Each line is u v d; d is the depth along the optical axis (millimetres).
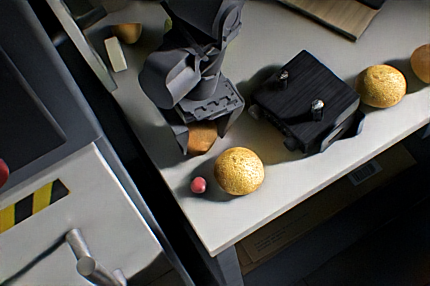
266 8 1031
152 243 854
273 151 917
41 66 440
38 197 579
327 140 878
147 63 702
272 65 982
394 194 1626
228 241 866
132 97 980
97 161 587
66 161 564
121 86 991
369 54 975
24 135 469
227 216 880
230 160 879
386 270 1711
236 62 991
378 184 1608
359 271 1717
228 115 871
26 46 415
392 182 1624
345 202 1595
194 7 685
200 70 765
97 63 723
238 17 706
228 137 934
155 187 1882
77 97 495
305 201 1606
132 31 993
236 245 1588
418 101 931
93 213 674
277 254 1585
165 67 694
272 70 978
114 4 1028
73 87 482
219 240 866
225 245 873
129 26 990
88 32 1043
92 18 765
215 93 837
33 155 497
